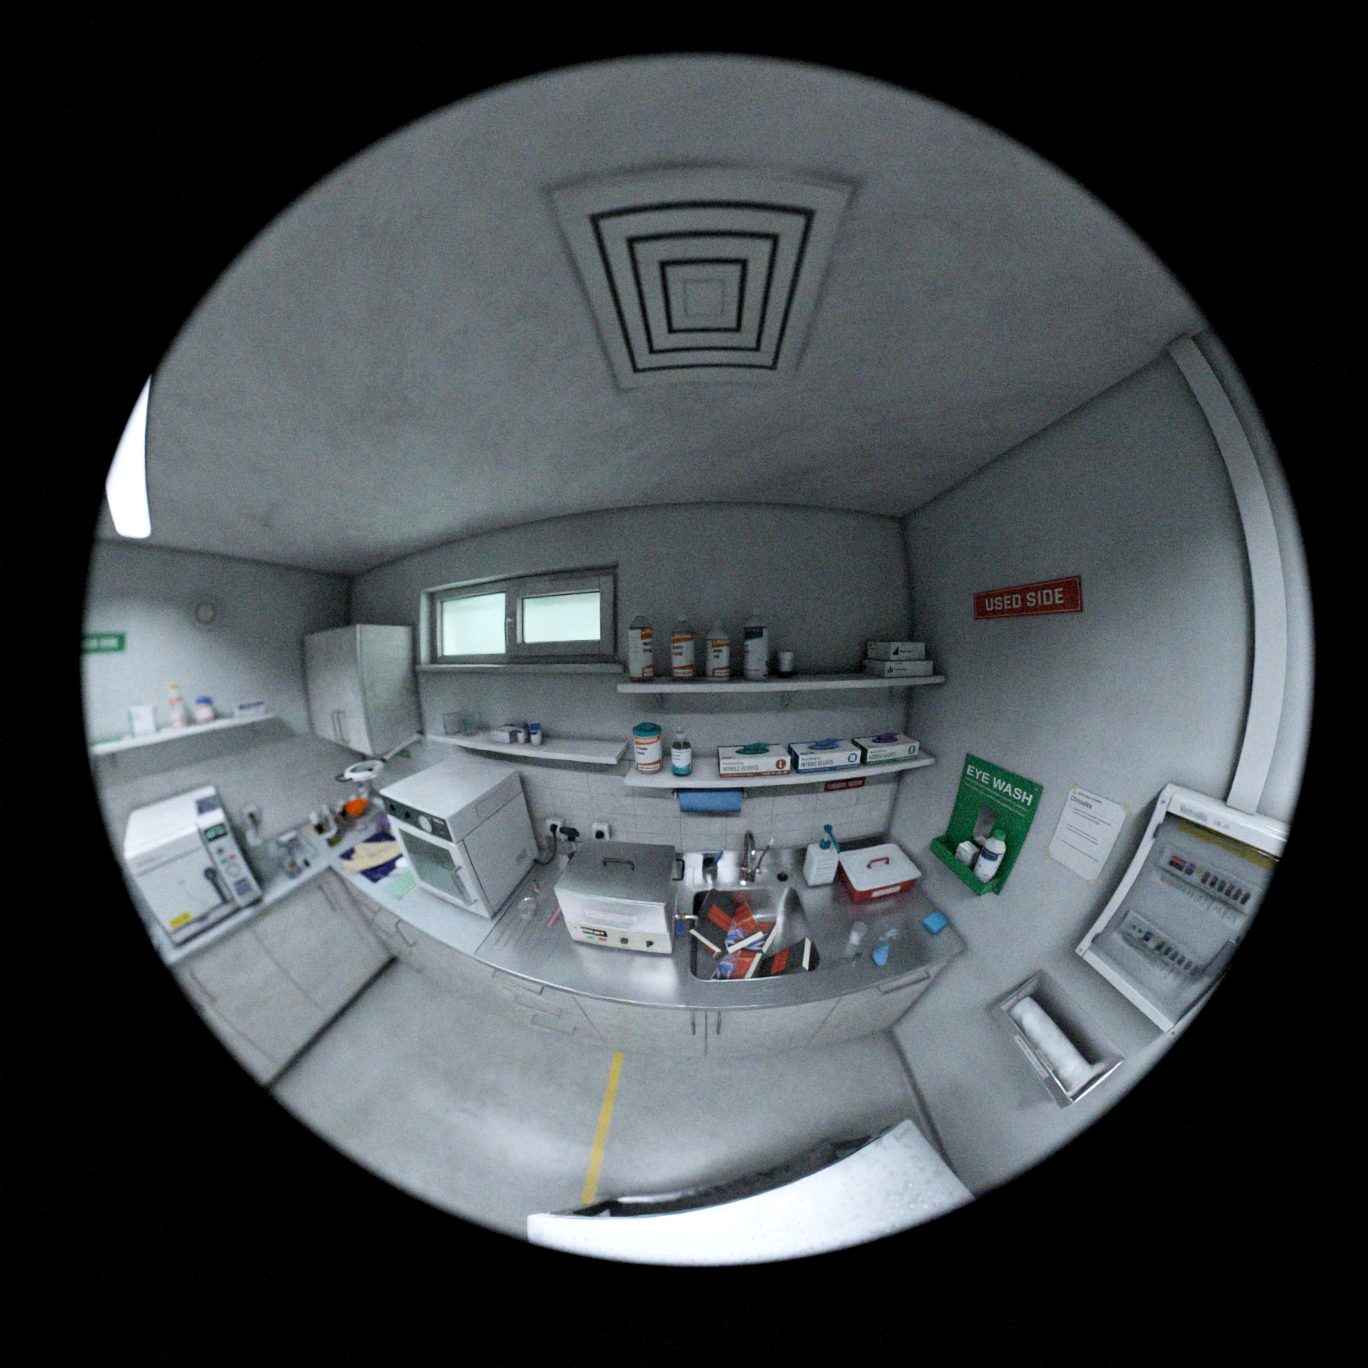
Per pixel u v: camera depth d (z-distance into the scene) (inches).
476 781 31.43
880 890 27.55
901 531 36.18
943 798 27.66
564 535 38.02
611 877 26.08
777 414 19.16
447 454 18.38
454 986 20.08
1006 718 19.76
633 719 39.30
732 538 37.32
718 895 33.40
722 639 32.61
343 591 38.30
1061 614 13.35
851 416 17.88
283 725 22.38
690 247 5.26
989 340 6.00
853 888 28.82
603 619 40.68
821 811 39.04
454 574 39.00
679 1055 20.02
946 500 25.89
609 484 30.91
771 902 34.25
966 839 21.81
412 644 39.58
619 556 37.97
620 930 22.86
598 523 37.76
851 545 36.72
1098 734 9.37
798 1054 18.38
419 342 6.52
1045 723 14.92
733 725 38.88
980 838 19.75
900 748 31.26
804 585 37.38
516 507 32.85
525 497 30.72
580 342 11.06
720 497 35.78
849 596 37.22
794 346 11.62
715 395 17.31
